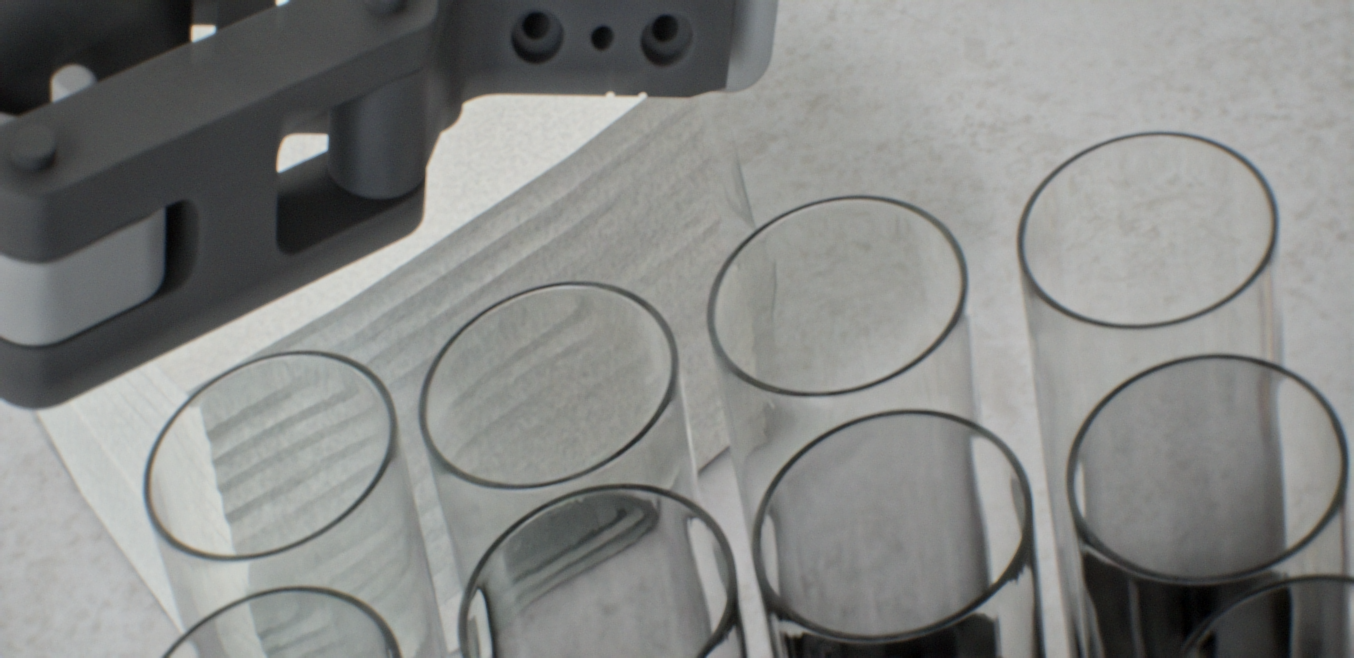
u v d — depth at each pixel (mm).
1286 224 836
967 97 898
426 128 377
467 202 744
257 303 368
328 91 360
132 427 765
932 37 920
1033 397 809
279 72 358
